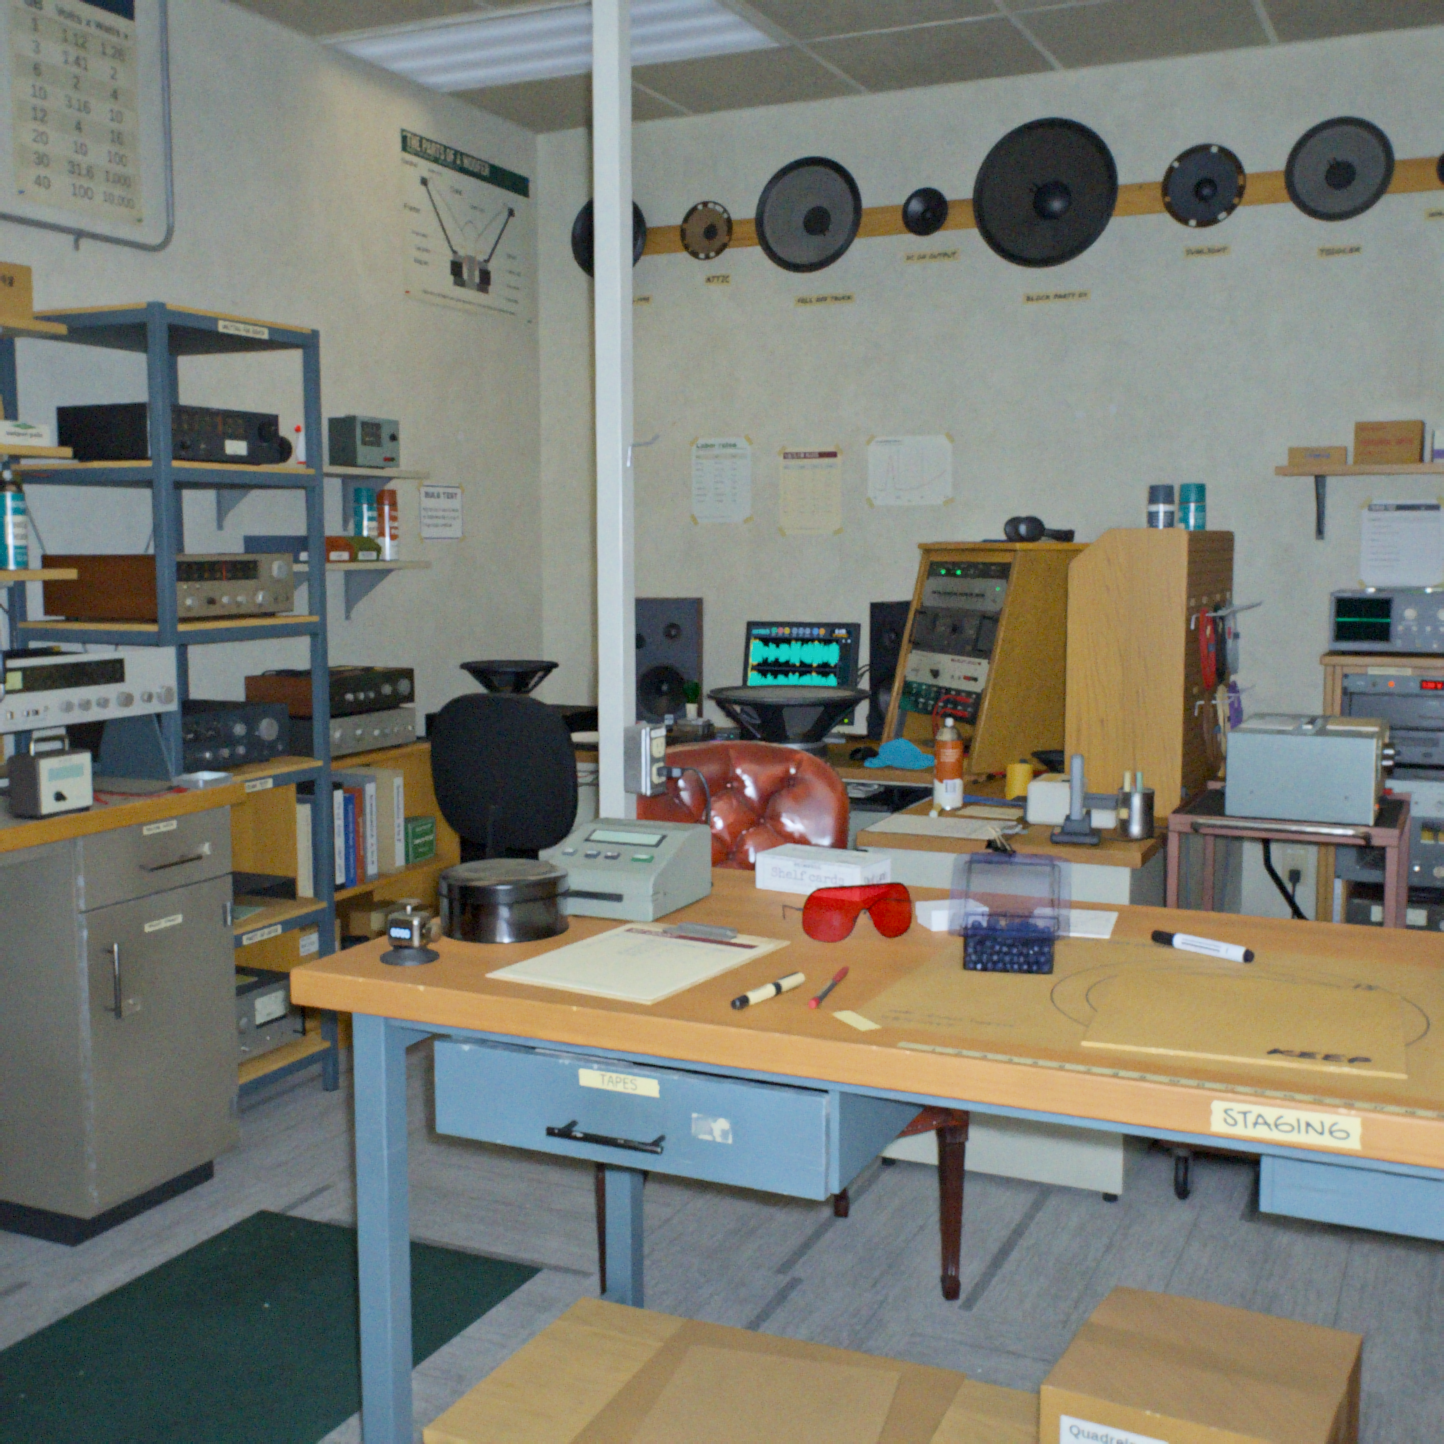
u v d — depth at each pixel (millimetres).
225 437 3799
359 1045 1982
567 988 1854
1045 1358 2778
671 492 5652
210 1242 3238
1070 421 5064
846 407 5361
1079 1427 1845
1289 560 4836
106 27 3968
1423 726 4180
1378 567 4735
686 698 5433
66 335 3724
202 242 4295
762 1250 3203
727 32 4563
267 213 4515
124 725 3537
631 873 2188
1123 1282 3062
